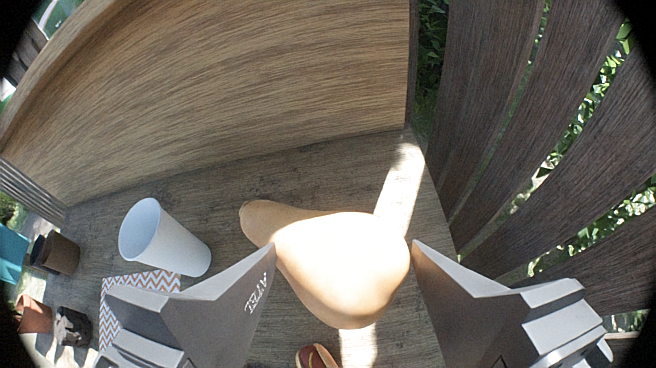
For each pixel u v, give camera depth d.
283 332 0.273
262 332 0.276
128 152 0.391
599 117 0.130
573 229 0.190
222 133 0.394
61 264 0.336
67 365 0.233
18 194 0.685
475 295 0.064
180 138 0.388
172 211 0.418
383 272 0.100
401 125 0.416
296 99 0.353
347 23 0.256
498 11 0.234
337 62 0.305
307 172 0.407
